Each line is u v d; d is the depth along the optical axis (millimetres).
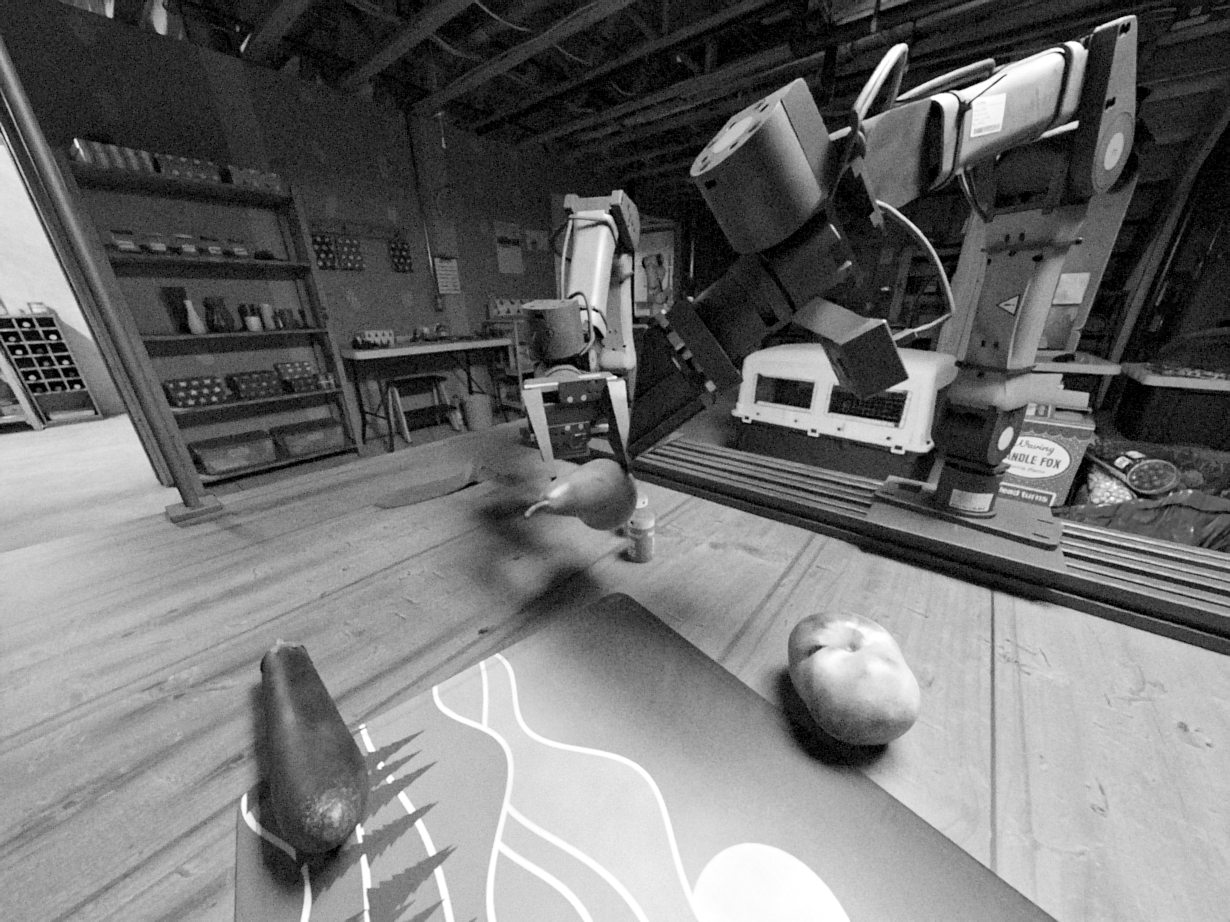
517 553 560
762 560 538
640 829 263
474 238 3716
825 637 317
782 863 246
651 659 388
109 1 2027
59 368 3850
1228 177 4245
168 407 2234
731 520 636
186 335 2227
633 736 320
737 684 362
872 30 1679
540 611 454
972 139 305
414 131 3172
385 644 413
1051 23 1724
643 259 3992
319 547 580
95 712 347
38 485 2618
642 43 2884
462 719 334
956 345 2862
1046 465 1431
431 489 750
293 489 764
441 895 235
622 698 350
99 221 2161
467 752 310
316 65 2834
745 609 453
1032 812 271
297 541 595
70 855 256
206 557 560
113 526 643
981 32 2268
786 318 307
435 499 718
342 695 359
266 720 304
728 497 674
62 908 234
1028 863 247
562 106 3701
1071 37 2214
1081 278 2487
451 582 503
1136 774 292
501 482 783
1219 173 4390
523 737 320
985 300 445
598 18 2116
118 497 2437
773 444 2438
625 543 580
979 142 310
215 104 2378
